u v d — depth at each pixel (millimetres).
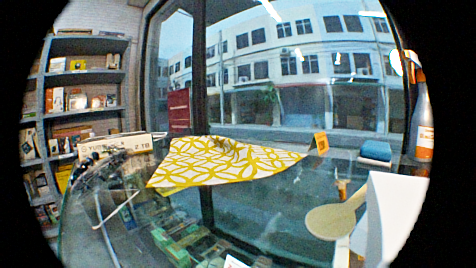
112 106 1114
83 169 72
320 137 274
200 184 163
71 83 887
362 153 181
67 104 878
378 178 63
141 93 1504
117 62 1239
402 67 229
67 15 583
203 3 760
